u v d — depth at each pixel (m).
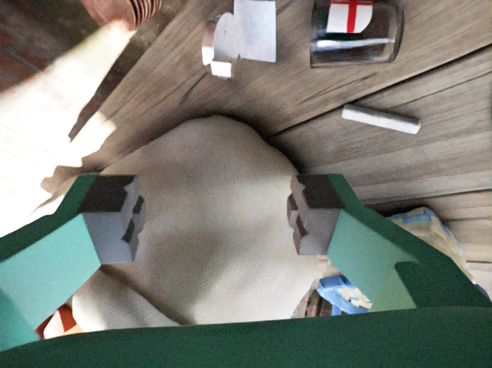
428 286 0.051
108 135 0.515
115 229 0.065
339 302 0.430
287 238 0.311
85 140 0.563
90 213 0.062
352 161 0.354
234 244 0.280
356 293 0.459
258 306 0.291
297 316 2.127
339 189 0.075
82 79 1.401
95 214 0.062
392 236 0.061
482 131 0.265
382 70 0.253
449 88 0.244
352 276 0.073
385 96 0.272
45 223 0.057
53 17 1.372
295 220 0.084
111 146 0.545
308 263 0.337
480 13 0.202
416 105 0.268
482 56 0.219
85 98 1.392
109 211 0.062
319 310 3.814
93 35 1.482
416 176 0.338
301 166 0.396
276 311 0.310
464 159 0.295
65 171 0.747
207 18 0.272
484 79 0.230
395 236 0.061
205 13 0.268
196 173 0.302
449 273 0.054
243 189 0.289
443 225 0.361
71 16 1.427
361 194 0.399
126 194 0.068
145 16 1.225
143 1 1.173
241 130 0.337
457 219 0.372
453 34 0.213
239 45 0.275
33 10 1.333
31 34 1.299
